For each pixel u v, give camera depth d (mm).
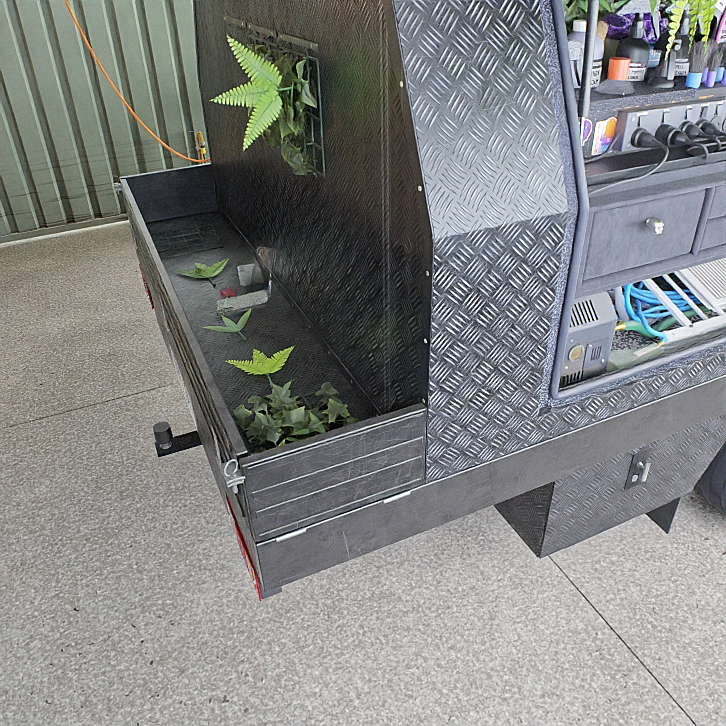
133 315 3756
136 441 2804
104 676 1896
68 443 2802
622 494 1761
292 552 1280
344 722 1770
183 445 2144
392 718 1776
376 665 1911
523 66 1075
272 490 1172
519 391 1333
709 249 1485
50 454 2744
